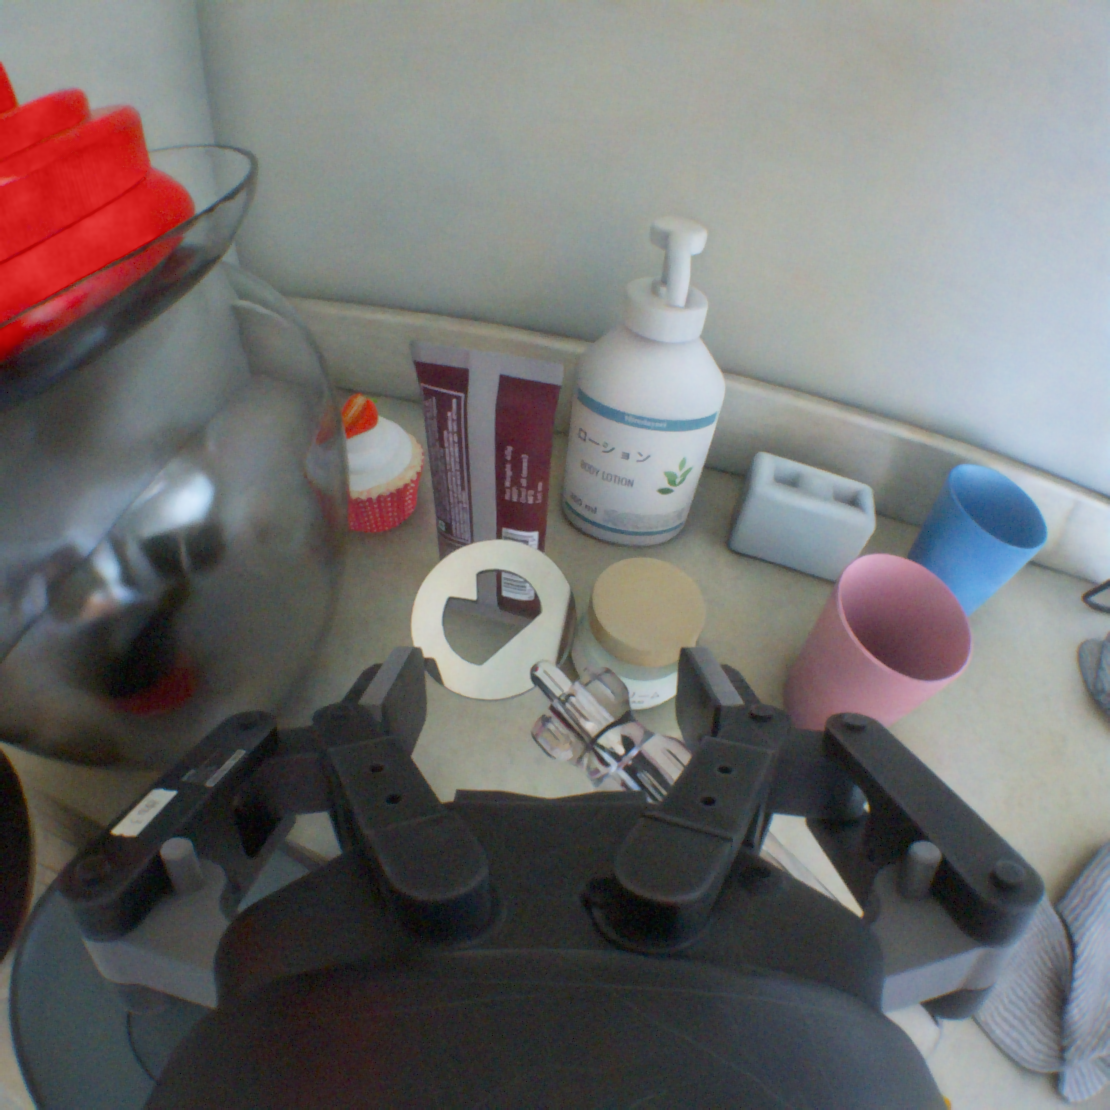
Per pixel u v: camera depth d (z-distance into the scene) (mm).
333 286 416
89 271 115
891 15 194
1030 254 253
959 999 60
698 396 289
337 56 285
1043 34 162
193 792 86
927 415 353
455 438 238
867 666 229
